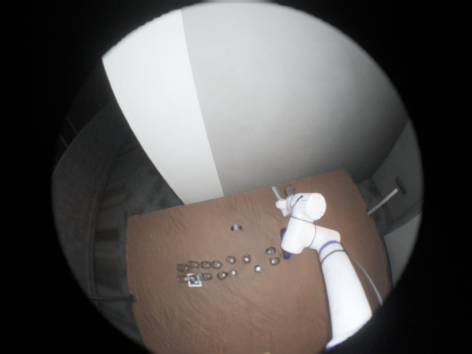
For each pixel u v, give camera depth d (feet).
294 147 2.371
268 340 1.153
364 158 3.436
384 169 4.352
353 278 0.613
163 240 2.374
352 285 0.550
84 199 4.324
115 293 2.948
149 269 2.003
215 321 1.471
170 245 2.318
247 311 1.582
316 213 1.427
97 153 5.851
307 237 1.483
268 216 2.558
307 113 1.753
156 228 2.523
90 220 4.538
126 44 0.381
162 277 1.934
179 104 1.302
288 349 0.923
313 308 1.418
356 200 2.503
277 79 1.258
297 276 1.857
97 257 3.852
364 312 0.255
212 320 1.482
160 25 0.384
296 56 0.963
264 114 1.694
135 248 2.240
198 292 1.809
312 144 2.386
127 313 2.470
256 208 2.670
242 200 2.790
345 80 1.163
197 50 0.809
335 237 1.331
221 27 0.614
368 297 1.092
